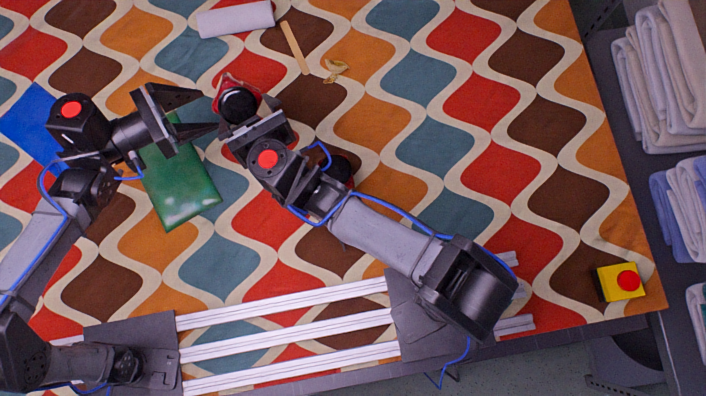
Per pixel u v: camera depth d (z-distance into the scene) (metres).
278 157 0.672
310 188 0.724
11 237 1.090
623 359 1.570
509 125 1.104
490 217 1.060
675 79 1.098
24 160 1.128
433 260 0.579
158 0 1.207
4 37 1.200
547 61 1.134
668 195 1.190
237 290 1.046
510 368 1.671
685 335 1.179
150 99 0.774
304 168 0.706
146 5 1.205
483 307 0.589
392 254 0.615
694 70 1.058
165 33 1.186
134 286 1.056
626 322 1.005
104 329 1.002
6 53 1.190
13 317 0.574
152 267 1.063
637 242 1.037
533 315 1.012
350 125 1.118
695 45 1.076
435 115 1.115
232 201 1.089
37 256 0.620
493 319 0.594
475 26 1.160
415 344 0.974
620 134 1.294
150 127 0.765
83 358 0.760
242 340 0.993
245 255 1.061
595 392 1.644
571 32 1.148
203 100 1.144
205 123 0.820
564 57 1.135
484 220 1.059
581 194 1.064
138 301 1.048
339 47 1.161
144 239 1.077
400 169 1.091
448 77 1.134
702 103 1.040
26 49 1.191
